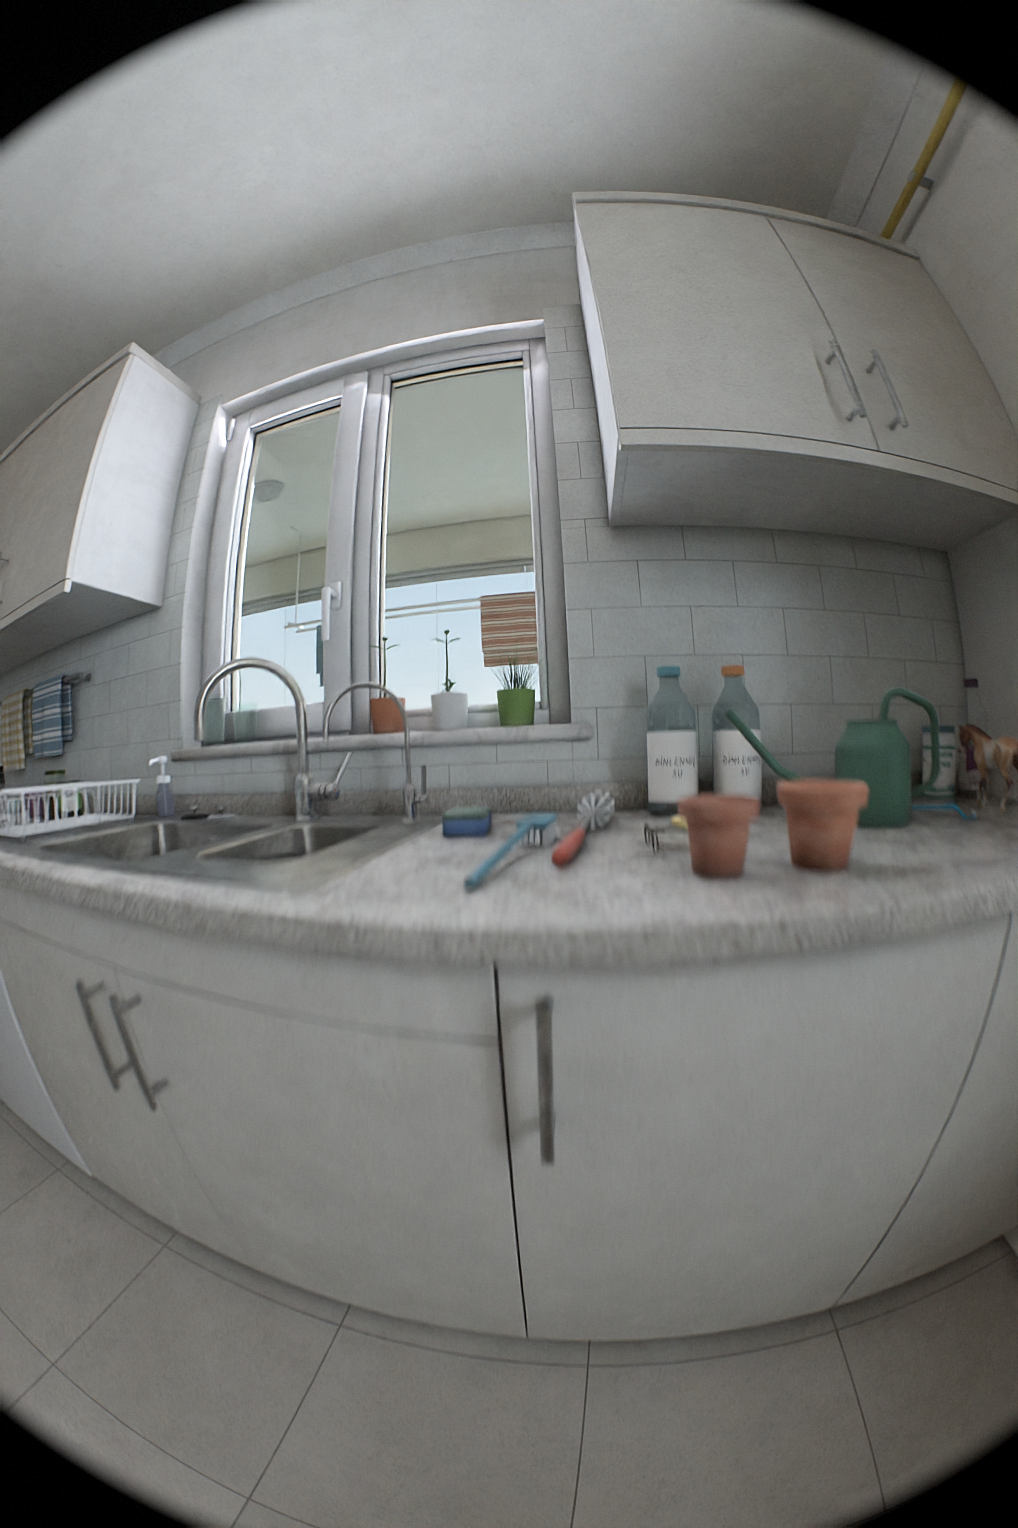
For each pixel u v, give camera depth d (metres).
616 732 0.903
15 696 1.080
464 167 0.547
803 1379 0.243
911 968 0.309
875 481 0.581
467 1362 0.392
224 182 0.396
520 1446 0.213
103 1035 0.444
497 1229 0.378
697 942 0.304
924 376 0.460
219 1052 0.406
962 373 0.440
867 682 0.826
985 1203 0.292
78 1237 0.397
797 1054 0.327
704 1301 0.355
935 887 0.297
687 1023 0.338
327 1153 0.398
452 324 0.891
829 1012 0.322
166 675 1.039
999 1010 0.294
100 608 0.928
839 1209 0.326
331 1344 0.389
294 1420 0.199
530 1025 0.355
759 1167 0.337
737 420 0.526
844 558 0.813
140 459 0.842
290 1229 0.426
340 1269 0.423
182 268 0.644
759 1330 0.384
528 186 0.627
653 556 0.871
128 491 0.834
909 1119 0.312
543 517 0.964
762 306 0.495
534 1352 0.416
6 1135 0.552
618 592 0.885
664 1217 0.353
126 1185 0.496
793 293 0.481
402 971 0.366
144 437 0.831
